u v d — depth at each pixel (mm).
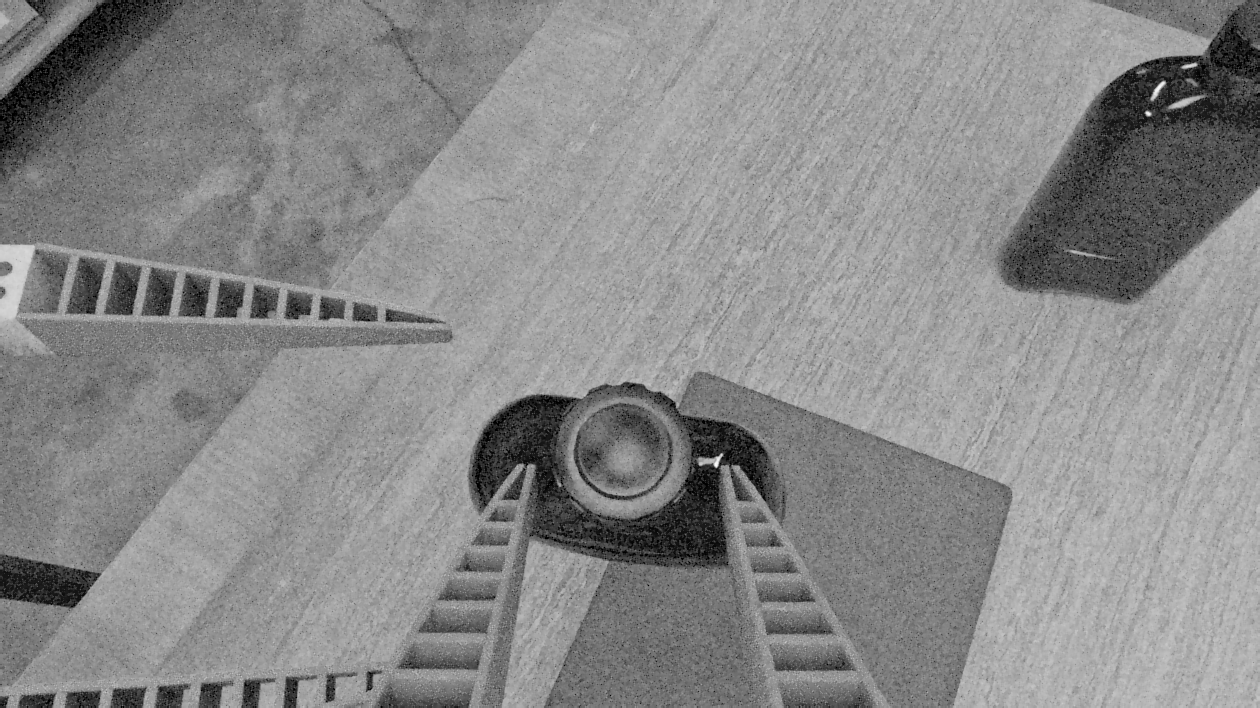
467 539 168
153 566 510
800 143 583
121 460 1430
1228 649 428
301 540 504
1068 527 461
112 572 512
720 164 583
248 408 547
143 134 1729
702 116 601
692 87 613
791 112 594
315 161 1651
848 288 534
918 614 432
